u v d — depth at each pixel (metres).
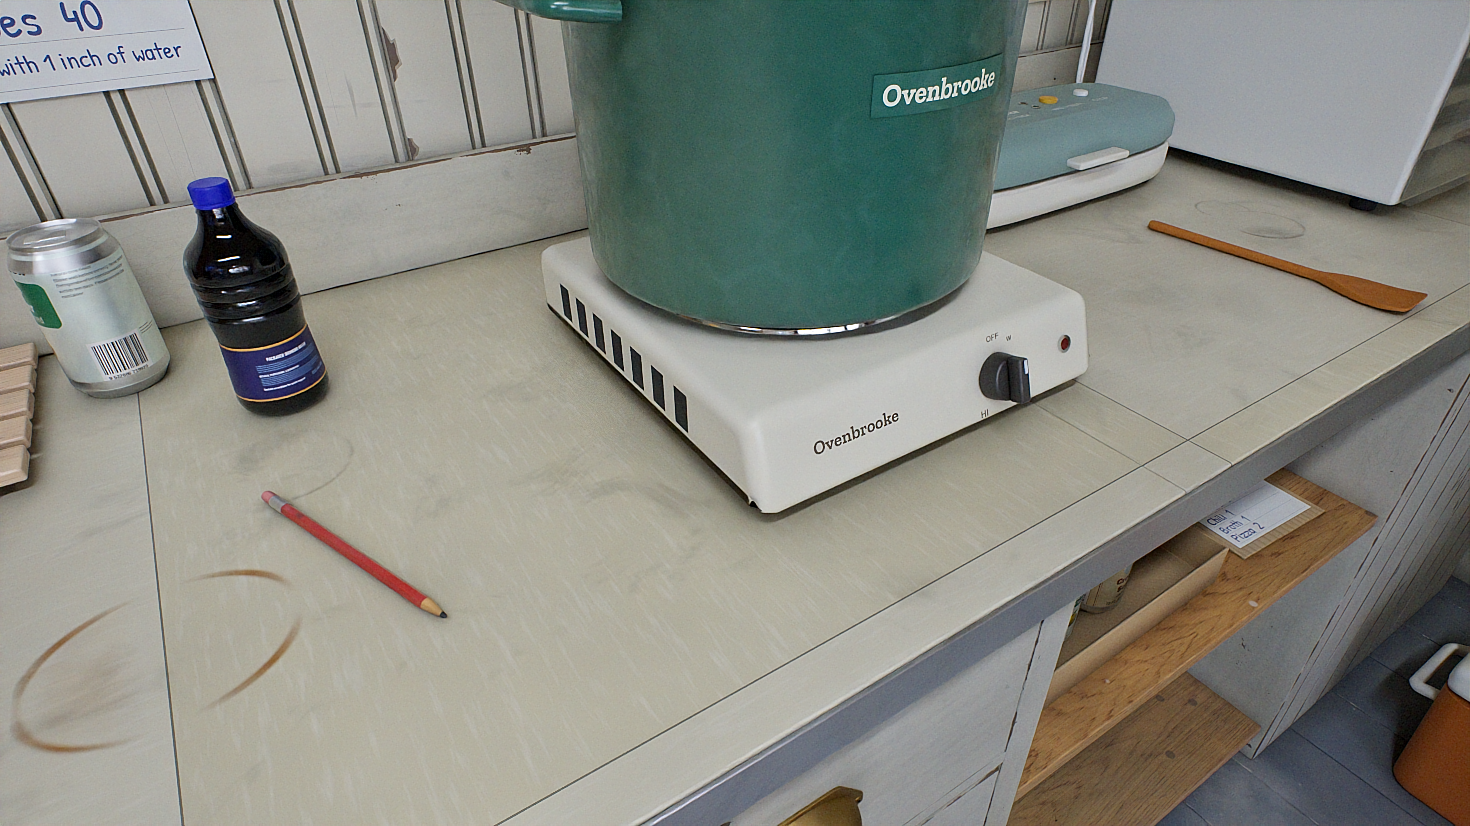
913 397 0.523
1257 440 0.569
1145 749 1.285
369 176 0.749
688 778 0.366
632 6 0.438
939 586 0.460
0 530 0.504
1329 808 1.287
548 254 0.665
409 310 0.741
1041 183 0.866
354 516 0.512
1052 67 1.180
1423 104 0.828
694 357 0.522
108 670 0.417
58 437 0.584
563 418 0.598
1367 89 0.863
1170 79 1.029
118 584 0.466
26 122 0.619
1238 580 0.978
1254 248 0.838
